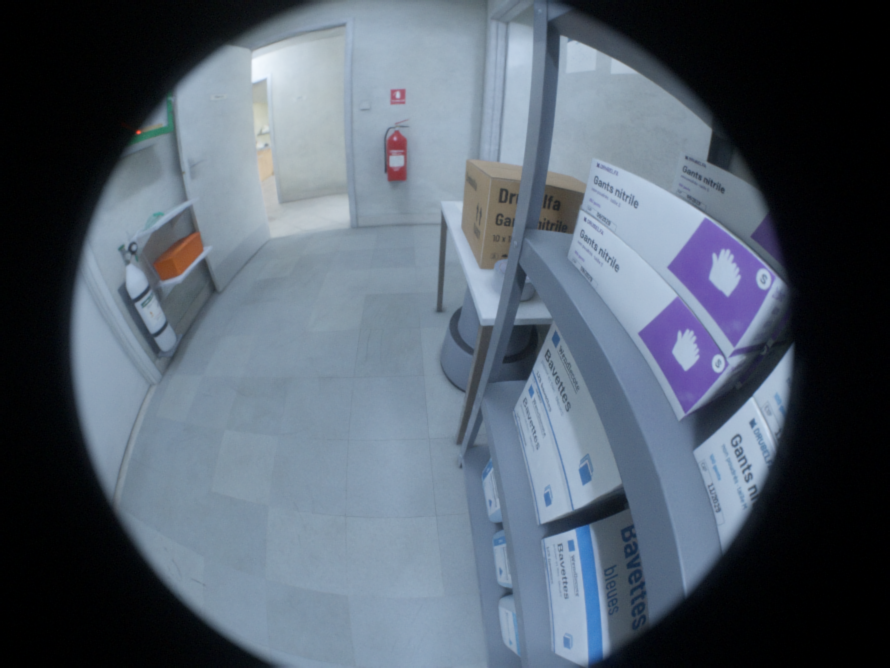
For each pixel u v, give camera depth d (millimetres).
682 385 144
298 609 476
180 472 727
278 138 2536
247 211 1810
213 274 1531
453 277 1766
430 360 1273
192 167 992
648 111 343
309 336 1356
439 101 1594
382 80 1409
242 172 1573
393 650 412
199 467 774
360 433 1002
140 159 578
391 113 1644
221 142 1175
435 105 1620
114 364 698
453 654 406
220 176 1320
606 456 241
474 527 679
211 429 916
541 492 397
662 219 147
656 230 157
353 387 1151
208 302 1576
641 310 192
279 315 1471
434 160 1987
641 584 183
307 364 1226
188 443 837
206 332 1352
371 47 1155
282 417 1019
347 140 1760
